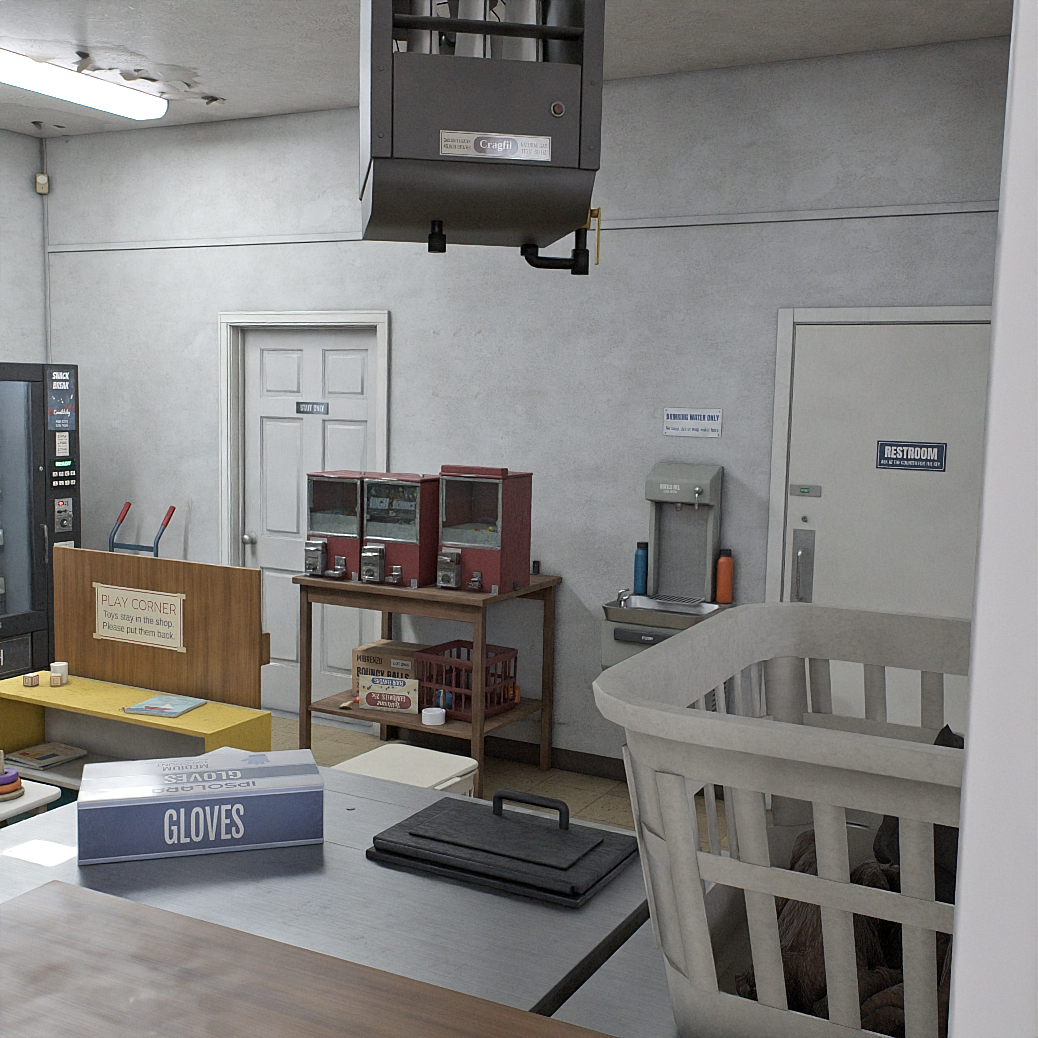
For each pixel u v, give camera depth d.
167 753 4.316
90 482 6.850
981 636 0.302
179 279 6.413
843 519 4.858
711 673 1.056
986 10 4.171
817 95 4.779
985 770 0.304
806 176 4.825
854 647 1.176
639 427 5.250
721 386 5.061
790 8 4.181
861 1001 0.847
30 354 6.822
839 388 4.822
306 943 1.038
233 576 4.121
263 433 6.361
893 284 4.702
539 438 5.485
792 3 4.127
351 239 5.865
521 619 5.608
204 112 6.019
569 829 1.265
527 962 1.013
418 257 5.706
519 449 5.538
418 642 5.890
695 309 5.086
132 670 4.383
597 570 5.403
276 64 5.072
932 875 0.748
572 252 2.101
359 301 5.885
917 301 4.666
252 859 1.217
